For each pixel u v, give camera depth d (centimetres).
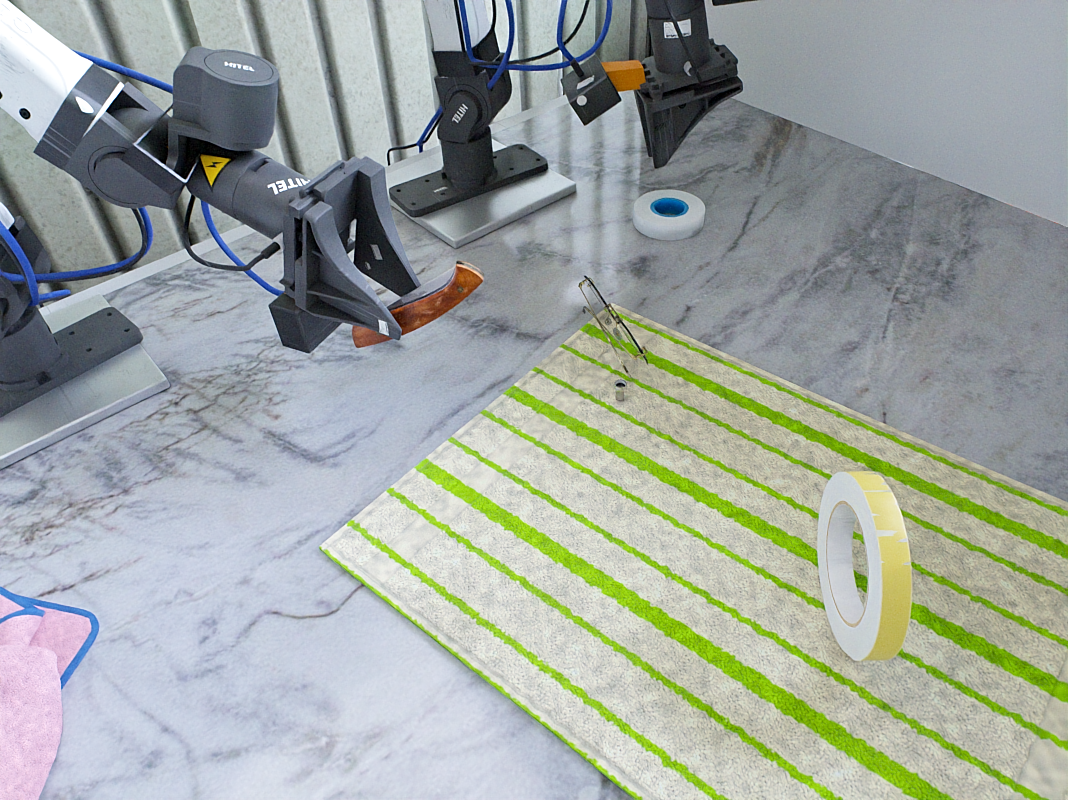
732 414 71.4
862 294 84.0
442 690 54.3
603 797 48.9
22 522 66.1
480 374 77.2
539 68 84.1
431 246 93.6
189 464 70.1
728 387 74.0
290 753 51.5
